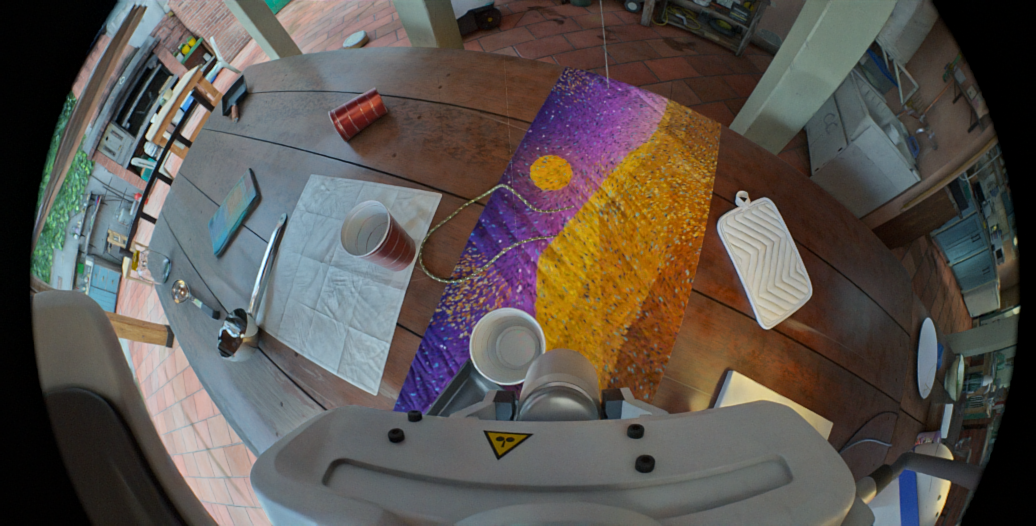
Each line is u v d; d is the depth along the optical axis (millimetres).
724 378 432
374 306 504
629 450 86
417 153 568
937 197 485
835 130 993
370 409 115
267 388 488
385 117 603
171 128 2051
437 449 91
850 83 759
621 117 550
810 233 468
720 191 502
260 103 719
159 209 1924
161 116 1198
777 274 452
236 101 732
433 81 616
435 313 493
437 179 549
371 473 78
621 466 79
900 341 376
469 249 512
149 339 1154
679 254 483
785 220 479
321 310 513
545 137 550
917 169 560
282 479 53
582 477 76
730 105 1448
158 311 1550
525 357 464
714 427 89
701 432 88
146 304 1614
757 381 423
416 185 550
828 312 430
